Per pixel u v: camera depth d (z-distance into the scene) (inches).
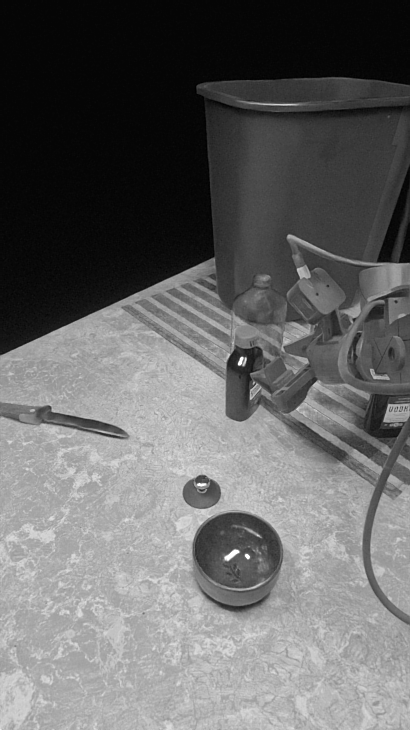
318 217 31.69
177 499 23.69
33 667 17.58
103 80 33.96
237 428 27.76
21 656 17.87
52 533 22.04
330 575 20.64
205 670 17.59
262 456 26.06
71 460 25.60
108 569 20.68
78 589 19.95
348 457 25.99
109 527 22.35
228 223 33.29
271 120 26.99
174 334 35.46
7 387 30.37
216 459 25.83
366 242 34.83
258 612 19.32
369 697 16.99
